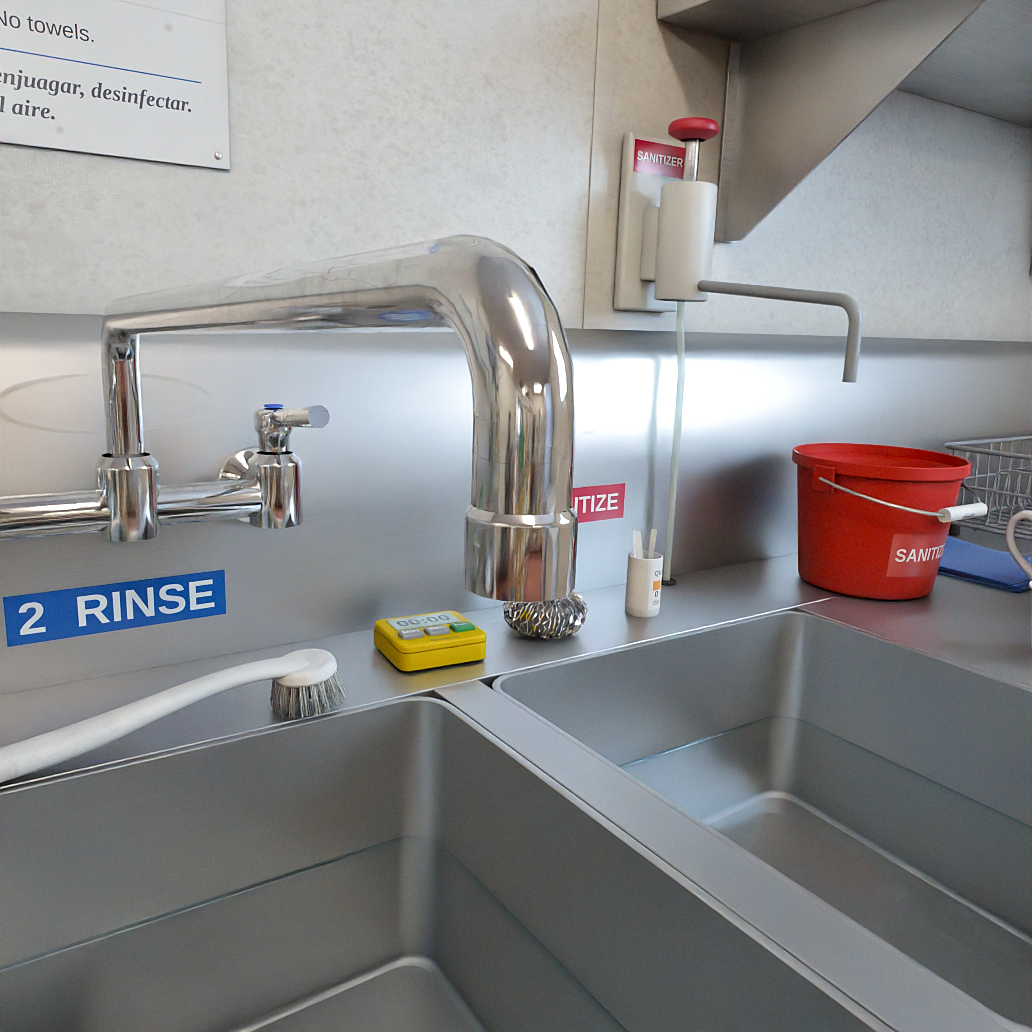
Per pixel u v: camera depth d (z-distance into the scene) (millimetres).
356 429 723
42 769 517
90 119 615
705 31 895
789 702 870
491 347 186
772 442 1013
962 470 865
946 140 1163
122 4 612
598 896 490
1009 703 697
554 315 191
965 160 1194
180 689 553
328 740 601
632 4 849
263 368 671
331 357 701
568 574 197
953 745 738
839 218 1076
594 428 862
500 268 191
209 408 654
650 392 894
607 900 483
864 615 849
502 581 191
